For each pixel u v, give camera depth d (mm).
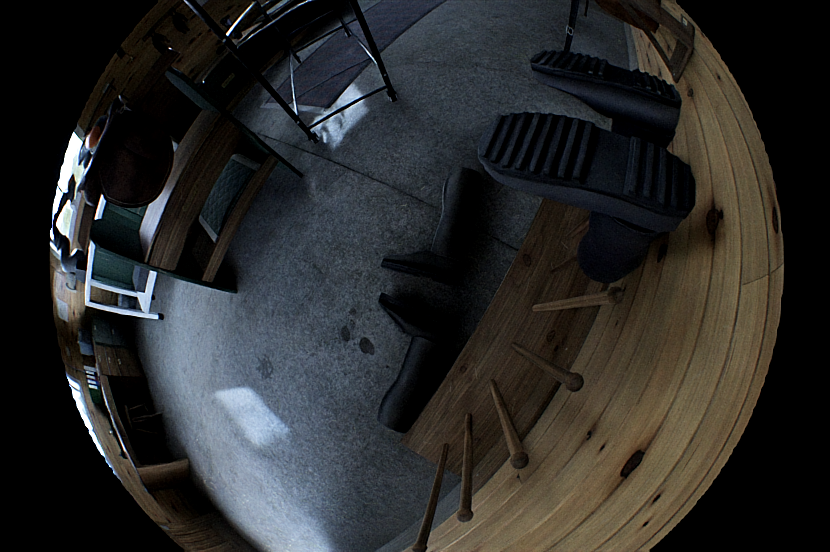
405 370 785
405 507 729
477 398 723
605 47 998
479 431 695
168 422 1109
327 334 959
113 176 317
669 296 305
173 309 1259
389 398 763
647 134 249
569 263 601
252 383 989
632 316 415
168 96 1151
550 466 367
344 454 834
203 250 1013
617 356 400
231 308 1105
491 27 1199
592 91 271
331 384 912
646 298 387
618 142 206
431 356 791
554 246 773
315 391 918
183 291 1254
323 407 897
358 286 974
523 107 1000
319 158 1171
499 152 280
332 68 1375
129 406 946
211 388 1044
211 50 1245
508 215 911
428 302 905
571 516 194
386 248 983
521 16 1196
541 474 371
